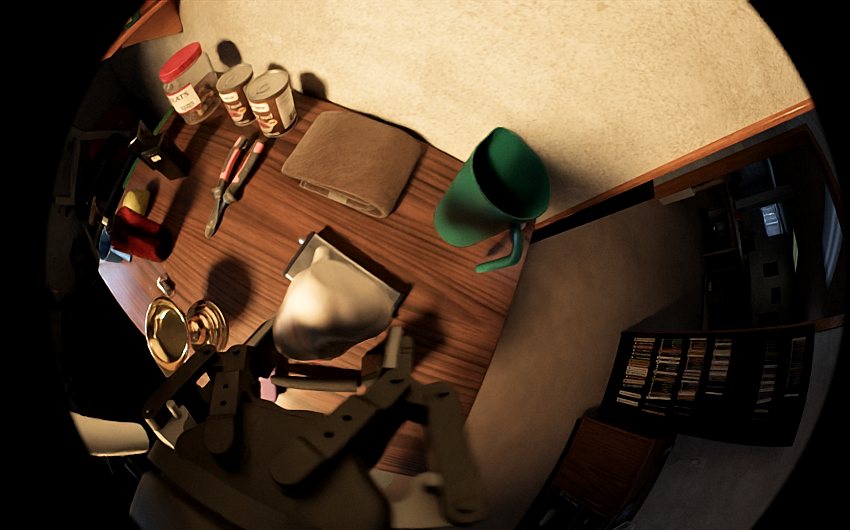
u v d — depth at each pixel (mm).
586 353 1381
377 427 75
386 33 241
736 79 70
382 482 653
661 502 600
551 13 155
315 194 367
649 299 1718
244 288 310
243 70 240
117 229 118
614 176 343
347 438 60
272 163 346
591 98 240
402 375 96
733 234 1922
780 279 2003
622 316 1547
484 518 1012
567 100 262
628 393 1258
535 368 1245
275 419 63
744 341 649
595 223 1563
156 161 192
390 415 97
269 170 344
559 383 1286
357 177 347
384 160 363
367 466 74
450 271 422
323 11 201
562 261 1401
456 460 62
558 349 1310
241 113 296
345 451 59
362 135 363
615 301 1534
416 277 402
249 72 244
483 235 341
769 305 2268
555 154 366
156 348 162
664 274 1884
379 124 374
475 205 276
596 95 232
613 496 707
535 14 164
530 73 247
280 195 347
